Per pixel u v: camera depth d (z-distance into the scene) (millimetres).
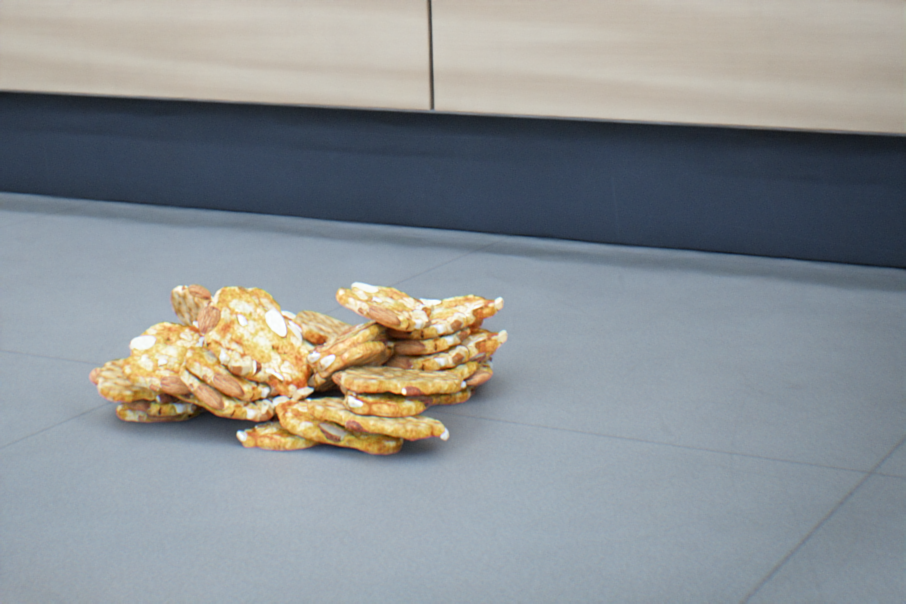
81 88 1984
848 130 1572
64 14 1986
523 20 1714
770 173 1673
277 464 1151
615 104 1677
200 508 1077
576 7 1686
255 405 1203
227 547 1015
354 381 1166
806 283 1579
